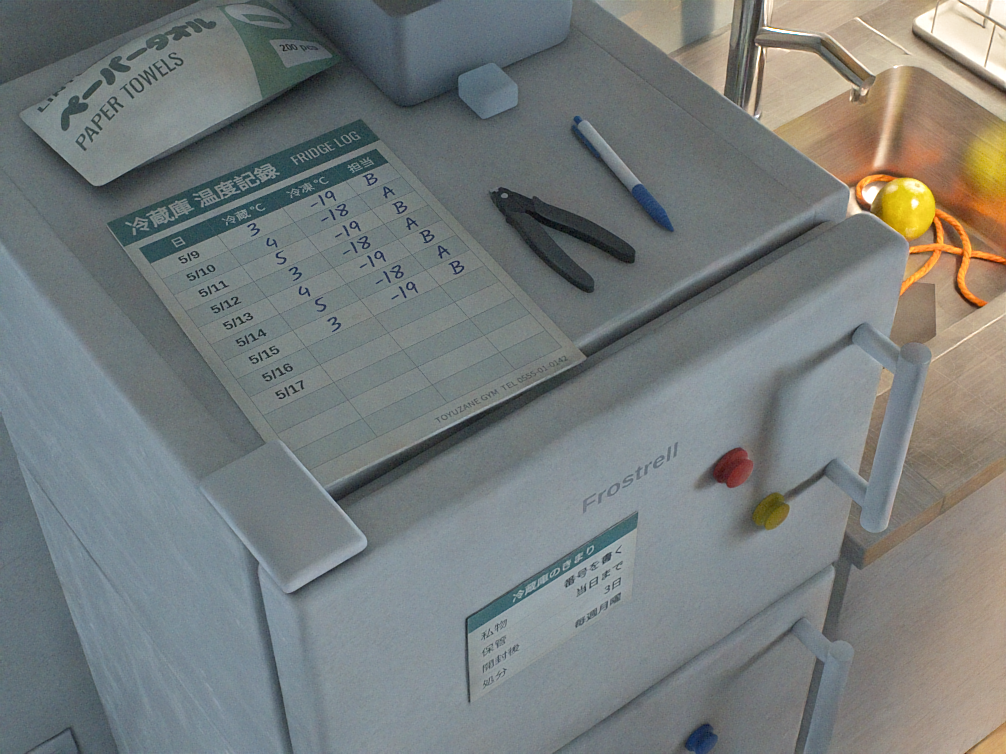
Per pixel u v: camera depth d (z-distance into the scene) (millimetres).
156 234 1208
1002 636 2047
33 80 1335
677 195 1228
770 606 1461
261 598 1084
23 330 1278
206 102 1257
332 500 1033
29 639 1878
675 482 1194
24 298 1220
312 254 1190
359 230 1206
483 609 1132
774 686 1563
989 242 2071
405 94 1287
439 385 1105
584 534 1158
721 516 1273
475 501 1053
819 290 1167
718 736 1552
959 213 2095
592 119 1287
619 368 1121
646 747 1461
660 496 1193
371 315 1149
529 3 1295
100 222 1222
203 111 1257
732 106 1294
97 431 1225
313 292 1165
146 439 1106
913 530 1611
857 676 1808
